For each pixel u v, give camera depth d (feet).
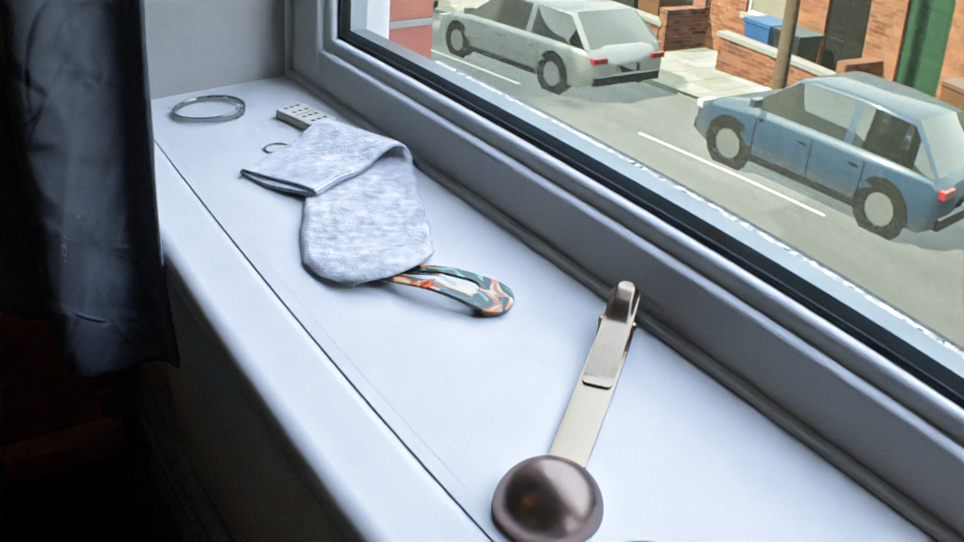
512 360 1.343
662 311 1.428
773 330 1.235
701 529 1.043
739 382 1.293
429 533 1.019
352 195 1.751
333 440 1.155
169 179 1.836
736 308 1.288
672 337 1.394
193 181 1.835
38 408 2.951
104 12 1.389
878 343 1.128
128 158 1.524
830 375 1.156
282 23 2.423
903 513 1.054
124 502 3.340
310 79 2.396
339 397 1.236
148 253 1.602
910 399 1.067
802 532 1.036
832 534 1.032
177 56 2.282
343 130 1.973
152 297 1.653
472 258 1.611
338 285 1.501
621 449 1.174
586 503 1.014
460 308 1.462
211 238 1.617
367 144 1.906
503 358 1.346
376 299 1.470
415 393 1.257
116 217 1.563
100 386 3.081
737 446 1.187
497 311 1.432
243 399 1.923
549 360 1.348
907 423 1.055
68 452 3.057
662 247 1.425
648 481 1.119
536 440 1.183
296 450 1.152
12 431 2.919
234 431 2.097
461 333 1.398
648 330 1.437
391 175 1.864
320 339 1.359
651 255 1.421
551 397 1.268
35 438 2.989
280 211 1.730
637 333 1.427
